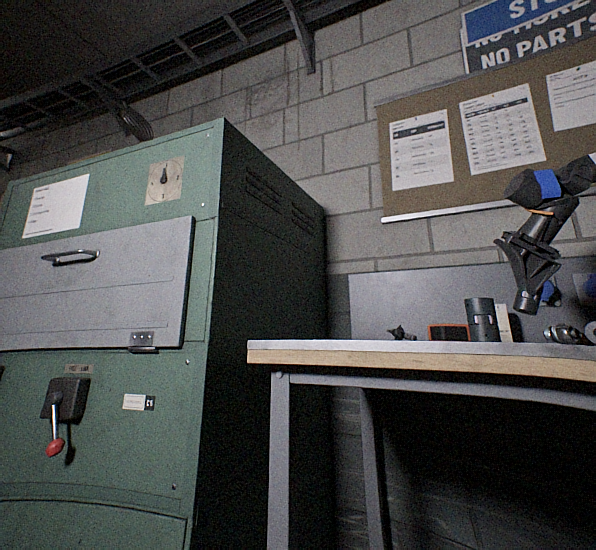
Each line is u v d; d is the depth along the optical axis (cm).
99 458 76.0
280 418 64.7
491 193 119.9
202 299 75.8
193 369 71.9
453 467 106.1
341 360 58.7
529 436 101.1
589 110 114.8
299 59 177.0
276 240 104.8
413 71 147.2
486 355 50.3
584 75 118.3
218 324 75.6
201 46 184.3
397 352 55.4
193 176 87.4
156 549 65.1
